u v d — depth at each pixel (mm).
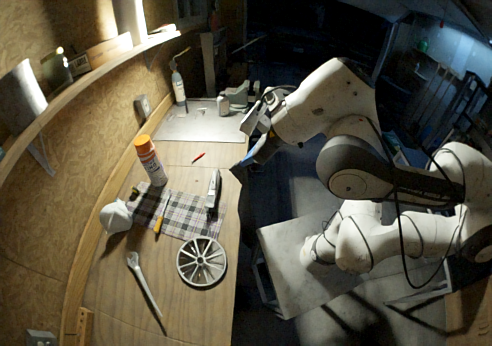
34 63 187
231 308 487
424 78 1682
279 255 666
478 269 467
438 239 238
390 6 1359
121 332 377
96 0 290
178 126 1041
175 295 498
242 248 1480
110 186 673
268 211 1710
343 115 240
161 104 1071
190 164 856
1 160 115
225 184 789
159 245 603
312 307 536
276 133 338
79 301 390
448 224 234
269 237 712
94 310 399
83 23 302
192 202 722
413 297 795
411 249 279
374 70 2718
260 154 365
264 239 706
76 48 332
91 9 297
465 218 191
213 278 545
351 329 1009
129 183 771
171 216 677
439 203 166
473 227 159
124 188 751
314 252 551
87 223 531
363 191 202
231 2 1984
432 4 584
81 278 438
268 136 357
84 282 448
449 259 589
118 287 480
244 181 554
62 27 223
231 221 682
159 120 1082
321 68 215
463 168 141
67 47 290
